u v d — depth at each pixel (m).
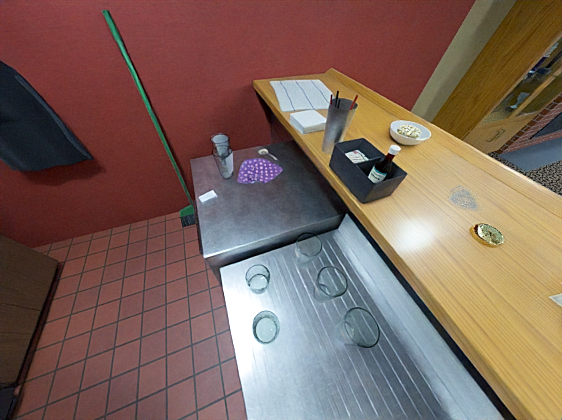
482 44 1.633
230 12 0.950
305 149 0.776
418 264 0.445
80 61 0.896
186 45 0.984
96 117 1.075
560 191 2.154
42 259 1.290
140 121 1.166
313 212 0.801
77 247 1.587
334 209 0.814
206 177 0.925
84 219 1.542
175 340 1.199
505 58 1.559
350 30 1.198
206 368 1.117
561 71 1.656
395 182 0.525
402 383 0.522
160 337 1.207
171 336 1.212
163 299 1.348
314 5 1.045
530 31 1.416
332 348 0.571
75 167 1.230
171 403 1.023
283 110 0.935
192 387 1.064
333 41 1.211
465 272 0.436
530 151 2.653
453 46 1.547
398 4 1.184
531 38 1.419
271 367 0.540
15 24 0.762
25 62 0.842
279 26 1.059
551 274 0.437
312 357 0.555
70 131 1.031
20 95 0.860
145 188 1.526
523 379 0.319
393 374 0.536
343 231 0.809
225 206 0.811
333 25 1.146
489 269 0.441
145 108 1.125
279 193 0.867
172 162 1.319
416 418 0.483
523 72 1.495
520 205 0.572
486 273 0.435
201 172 0.947
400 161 0.699
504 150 2.534
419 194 0.593
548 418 0.291
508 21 1.498
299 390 0.509
